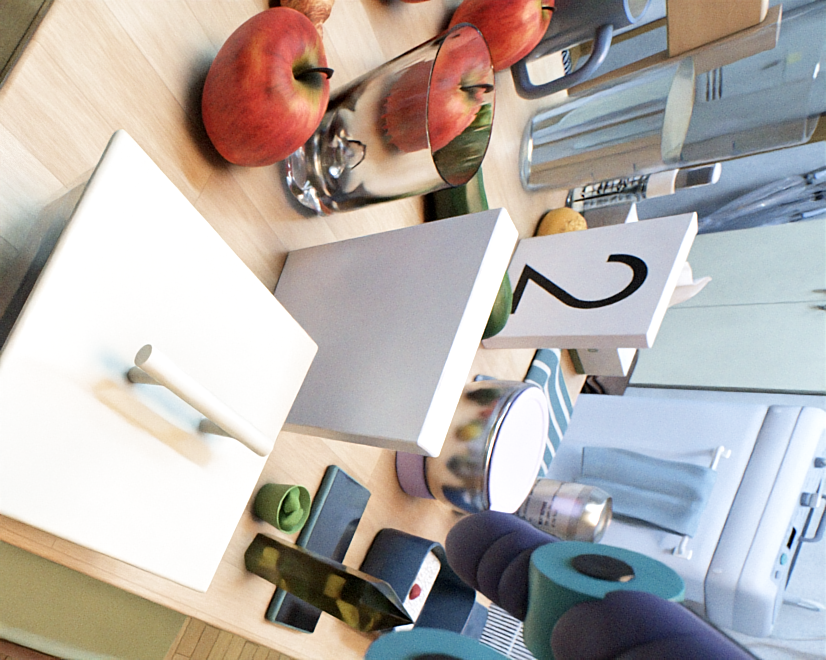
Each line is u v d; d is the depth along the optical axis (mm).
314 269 315
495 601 81
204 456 224
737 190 2242
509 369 583
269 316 230
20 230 236
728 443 1382
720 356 1889
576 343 465
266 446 203
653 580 64
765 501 1287
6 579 547
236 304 217
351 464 435
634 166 440
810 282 1800
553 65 496
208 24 270
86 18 234
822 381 1674
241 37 239
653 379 2005
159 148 269
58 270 168
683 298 597
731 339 1887
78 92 238
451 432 429
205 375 215
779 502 1271
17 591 558
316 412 283
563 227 527
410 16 361
